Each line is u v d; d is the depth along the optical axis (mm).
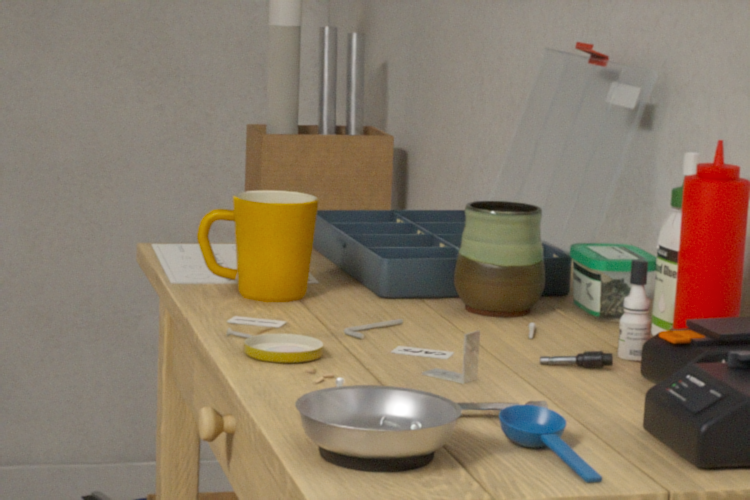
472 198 2387
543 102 2116
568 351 1522
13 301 3173
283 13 2632
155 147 3186
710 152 1671
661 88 1781
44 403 3222
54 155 3144
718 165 1480
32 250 3165
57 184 3155
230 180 3232
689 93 1716
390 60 2798
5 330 3179
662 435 1243
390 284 1698
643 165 1826
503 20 2260
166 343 1912
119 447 3273
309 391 1352
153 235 3215
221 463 1610
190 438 1938
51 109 3128
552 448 1196
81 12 3109
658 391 1262
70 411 3237
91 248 3191
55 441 3240
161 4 3142
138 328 3240
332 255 1865
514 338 1562
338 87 3141
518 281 1629
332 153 2609
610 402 1360
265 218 1643
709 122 1673
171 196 3210
